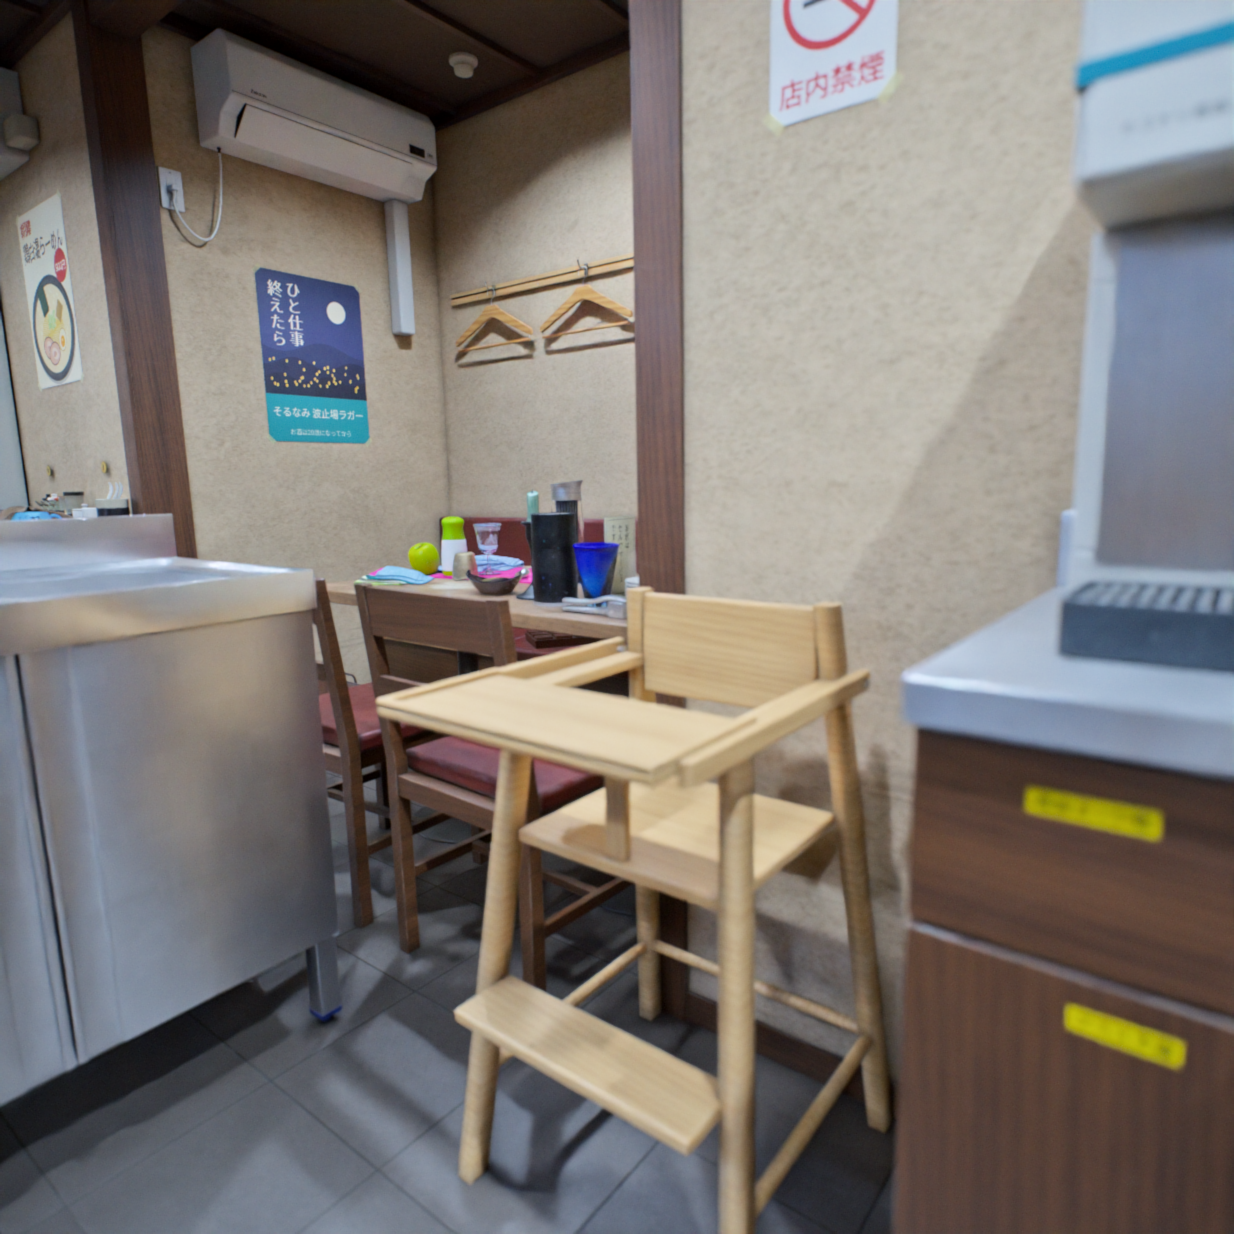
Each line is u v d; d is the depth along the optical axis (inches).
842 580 46.95
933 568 43.68
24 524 56.68
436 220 132.70
